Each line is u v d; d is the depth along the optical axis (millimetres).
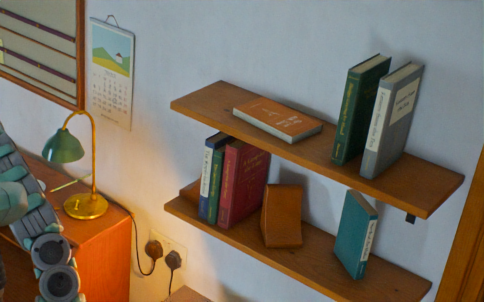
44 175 2383
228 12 1789
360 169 1513
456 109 1519
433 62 1513
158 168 2149
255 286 2077
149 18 1956
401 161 1585
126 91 2103
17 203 1190
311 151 1586
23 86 2375
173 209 1870
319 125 1659
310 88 1722
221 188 1770
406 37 1529
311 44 1677
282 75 1758
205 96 1779
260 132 1641
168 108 2034
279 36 1723
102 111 2200
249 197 1839
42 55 2268
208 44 1864
